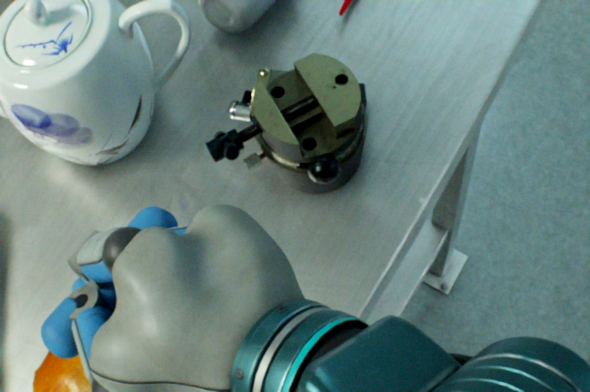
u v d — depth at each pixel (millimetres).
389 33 682
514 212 1495
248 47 693
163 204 636
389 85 659
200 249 309
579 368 239
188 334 283
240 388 277
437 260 1385
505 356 248
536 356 242
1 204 655
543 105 1588
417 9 691
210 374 285
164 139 662
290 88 583
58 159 667
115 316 299
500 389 224
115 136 601
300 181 597
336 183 610
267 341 277
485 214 1501
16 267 627
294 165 572
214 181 639
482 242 1477
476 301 1430
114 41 548
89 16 545
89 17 545
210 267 304
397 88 657
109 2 555
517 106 1593
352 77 559
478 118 646
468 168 1049
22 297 615
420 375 265
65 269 621
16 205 653
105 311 353
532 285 1428
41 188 657
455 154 626
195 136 660
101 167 658
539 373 233
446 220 1204
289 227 615
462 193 1117
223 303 293
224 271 303
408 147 632
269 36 695
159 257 295
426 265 1212
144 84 596
